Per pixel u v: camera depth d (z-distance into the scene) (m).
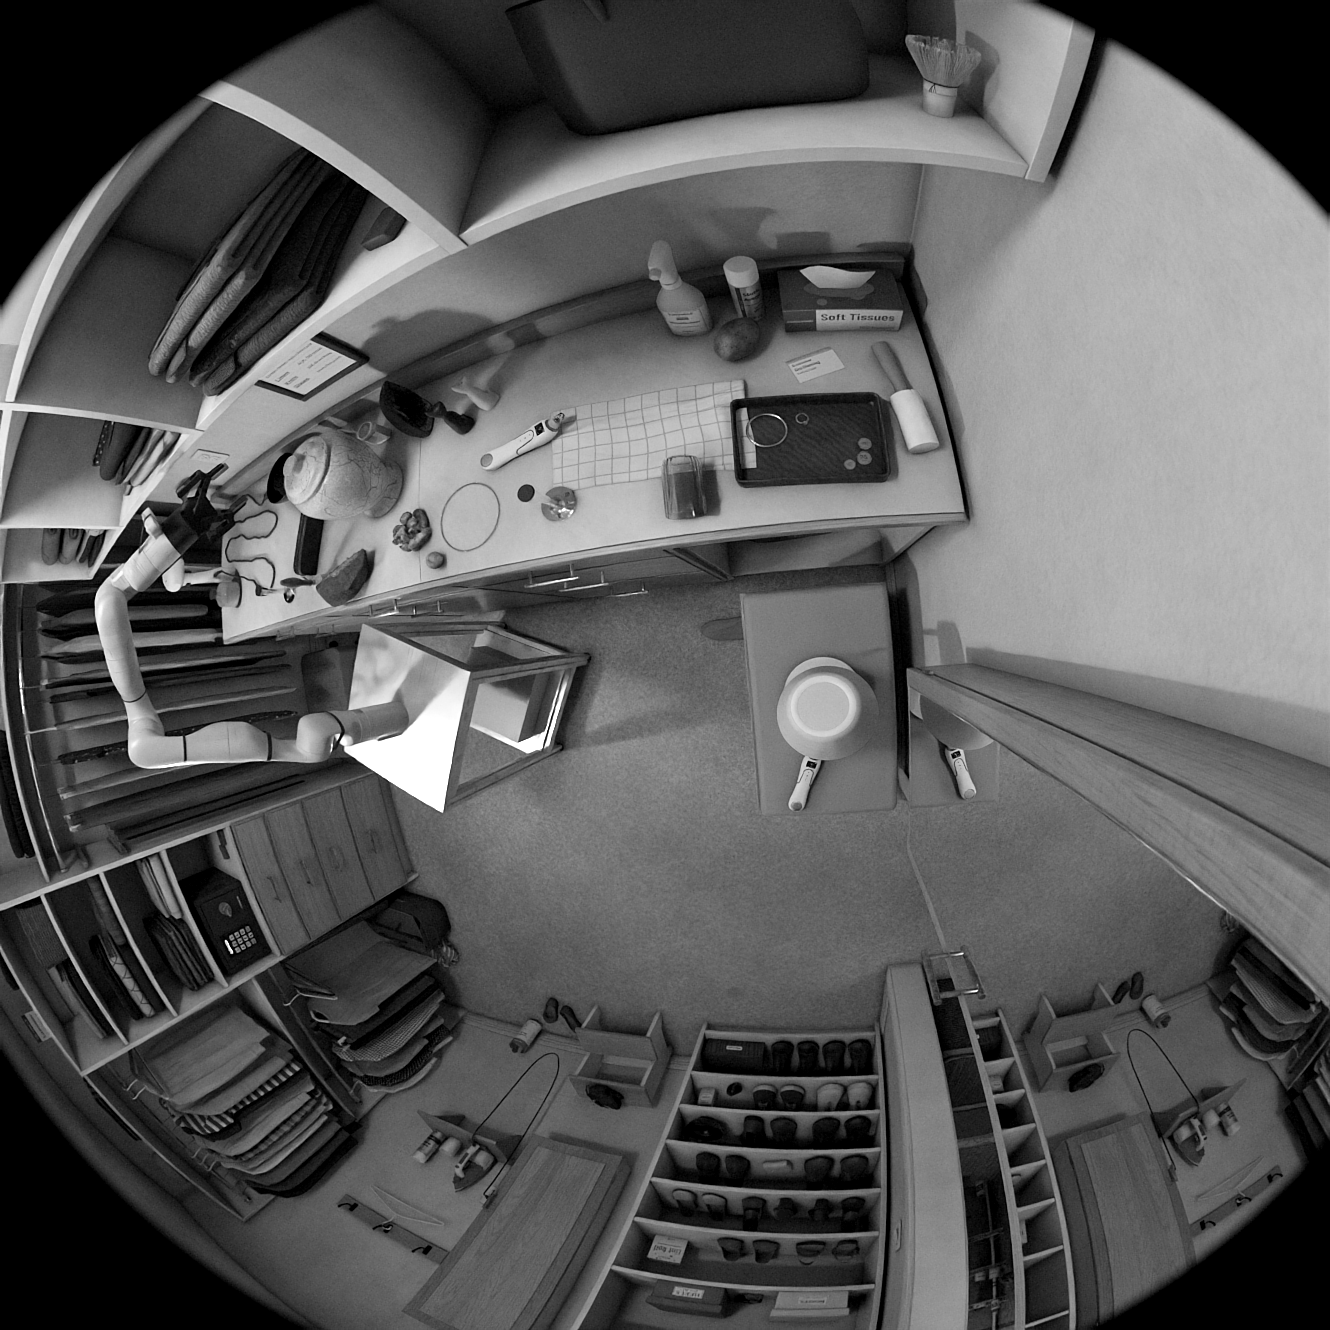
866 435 0.704
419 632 1.398
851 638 1.175
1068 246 0.209
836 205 0.472
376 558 0.939
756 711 1.248
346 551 0.960
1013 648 0.608
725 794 1.770
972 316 0.466
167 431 0.358
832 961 1.759
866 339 0.681
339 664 1.843
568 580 0.961
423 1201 0.842
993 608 0.671
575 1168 1.123
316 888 1.531
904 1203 0.615
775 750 1.247
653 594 1.741
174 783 1.129
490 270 0.572
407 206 0.198
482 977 2.194
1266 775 0.128
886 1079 1.401
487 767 1.982
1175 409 0.193
